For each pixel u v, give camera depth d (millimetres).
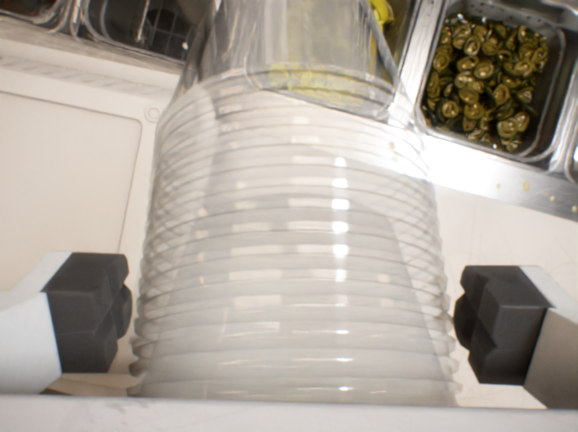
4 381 79
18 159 326
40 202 328
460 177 421
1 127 326
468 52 501
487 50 494
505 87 488
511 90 512
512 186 422
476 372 92
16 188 327
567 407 83
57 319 84
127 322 101
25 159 326
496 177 421
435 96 504
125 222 326
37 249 329
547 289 88
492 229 409
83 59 358
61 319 84
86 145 327
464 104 502
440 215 408
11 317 77
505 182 422
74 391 409
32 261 329
